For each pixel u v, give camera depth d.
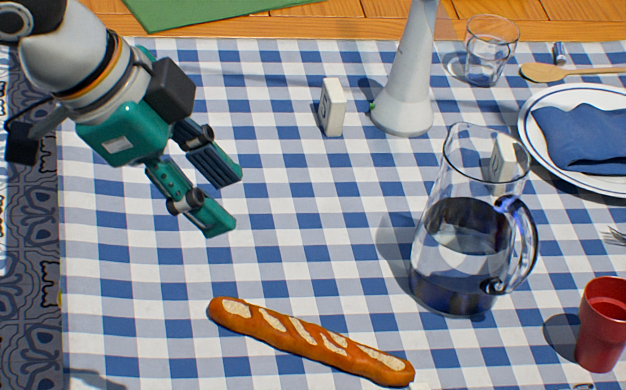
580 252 1.724
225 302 1.548
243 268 1.624
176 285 1.588
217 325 1.546
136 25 1.999
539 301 1.644
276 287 1.606
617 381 1.557
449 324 1.595
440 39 2.073
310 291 1.608
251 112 1.865
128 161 0.965
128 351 1.491
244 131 1.831
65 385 1.429
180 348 1.512
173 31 1.999
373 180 1.784
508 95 1.974
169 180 0.983
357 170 1.796
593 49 2.098
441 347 1.564
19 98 3.053
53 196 2.812
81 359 1.462
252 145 1.809
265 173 1.767
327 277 1.630
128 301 1.551
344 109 1.818
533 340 1.591
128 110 0.930
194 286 1.590
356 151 1.827
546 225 1.757
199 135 1.029
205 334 1.533
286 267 1.635
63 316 1.505
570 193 1.815
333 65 1.978
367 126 1.874
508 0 2.186
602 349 1.533
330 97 1.814
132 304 1.549
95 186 1.690
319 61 1.981
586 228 1.762
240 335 1.539
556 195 1.808
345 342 1.516
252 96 1.894
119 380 1.455
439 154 1.845
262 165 1.779
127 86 0.933
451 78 1.990
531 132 1.880
